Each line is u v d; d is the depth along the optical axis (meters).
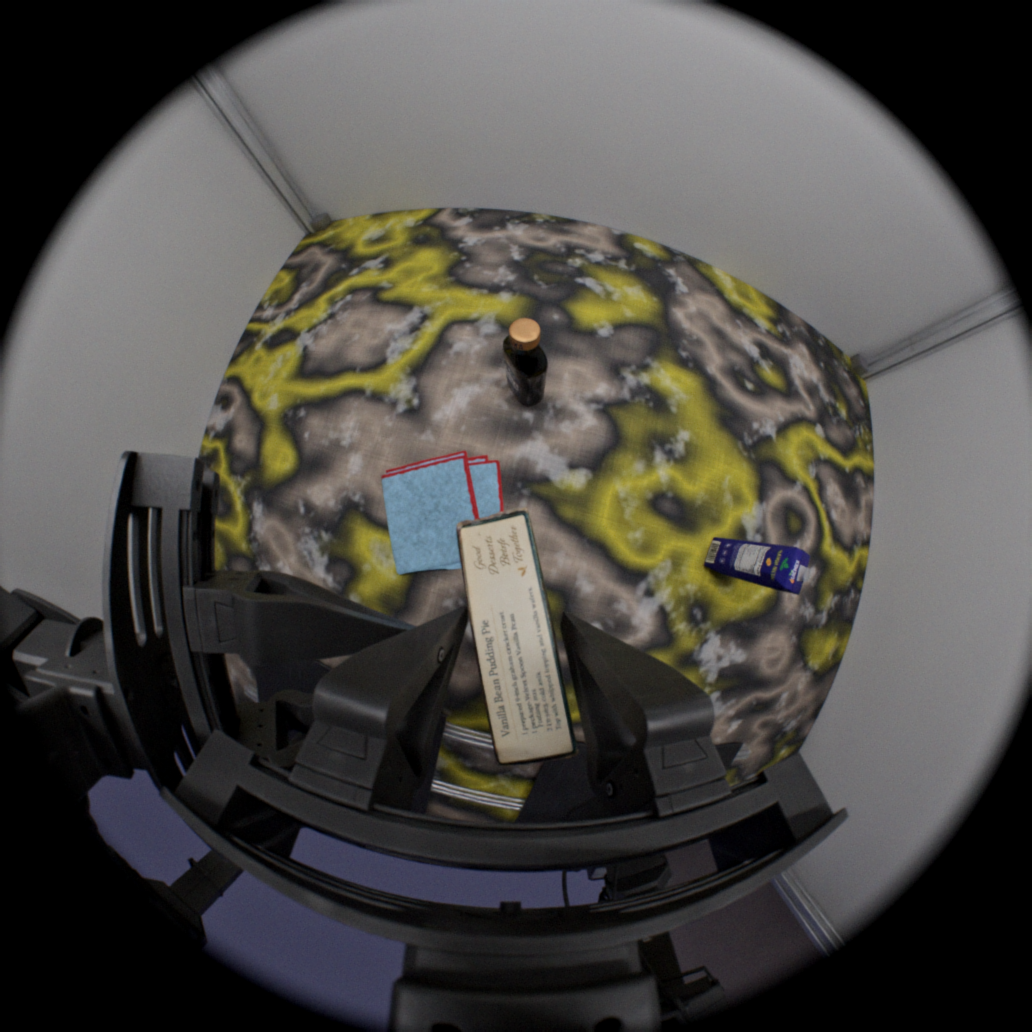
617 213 0.374
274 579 0.091
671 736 0.050
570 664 0.110
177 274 0.194
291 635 0.065
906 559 0.264
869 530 0.378
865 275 0.191
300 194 0.320
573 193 0.353
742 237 0.306
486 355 0.407
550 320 0.408
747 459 0.392
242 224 0.261
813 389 0.394
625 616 0.387
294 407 0.412
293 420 0.411
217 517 0.409
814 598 0.378
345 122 0.170
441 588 0.394
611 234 0.416
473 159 0.298
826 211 0.146
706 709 0.053
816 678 0.368
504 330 0.409
